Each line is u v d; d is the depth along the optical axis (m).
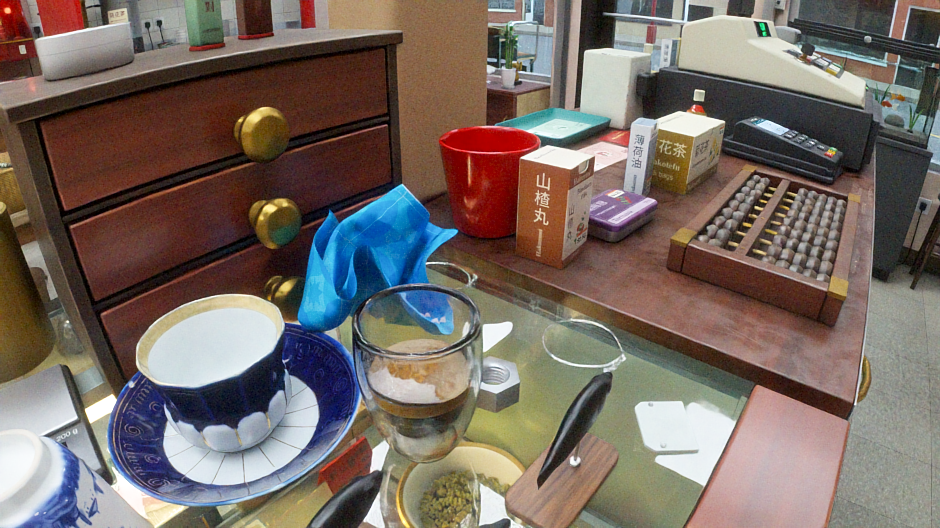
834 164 0.685
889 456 1.371
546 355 0.474
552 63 3.501
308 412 0.295
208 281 0.326
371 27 0.479
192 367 0.282
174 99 0.270
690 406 0.395
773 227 0.553
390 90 0.400
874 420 1.516
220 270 0.331
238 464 0.258
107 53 0.276
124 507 0.194
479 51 0.576
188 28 0.321
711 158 0.675
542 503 0.246
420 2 0.481
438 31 0.514
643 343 0.402
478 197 0.482
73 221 0.247
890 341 1.901
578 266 0.466
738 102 0.848
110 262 0.267
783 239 0.465
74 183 0.237
